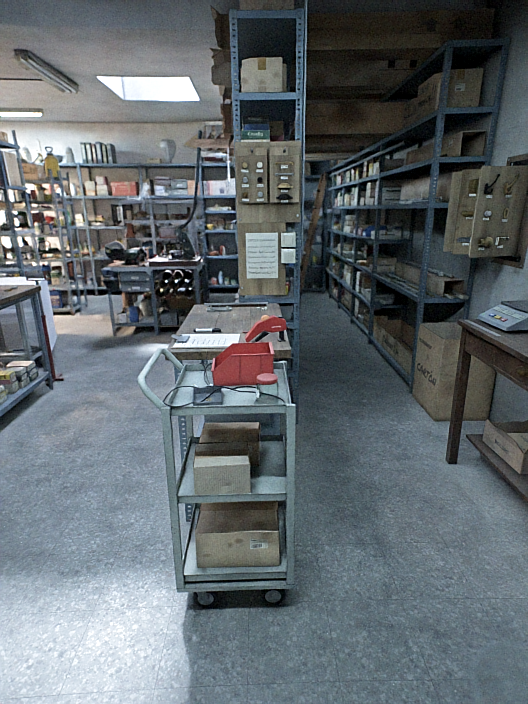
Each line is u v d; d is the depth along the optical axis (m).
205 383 1.699
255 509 1.781
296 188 2.628
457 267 3.642
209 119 7.429
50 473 2.620
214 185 7.504
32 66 4.522
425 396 3.331
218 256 7.850
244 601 1.752
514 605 1.735
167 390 3.783
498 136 3.035
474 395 3.124
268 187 2.649
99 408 3.460
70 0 3.113
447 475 2.546
